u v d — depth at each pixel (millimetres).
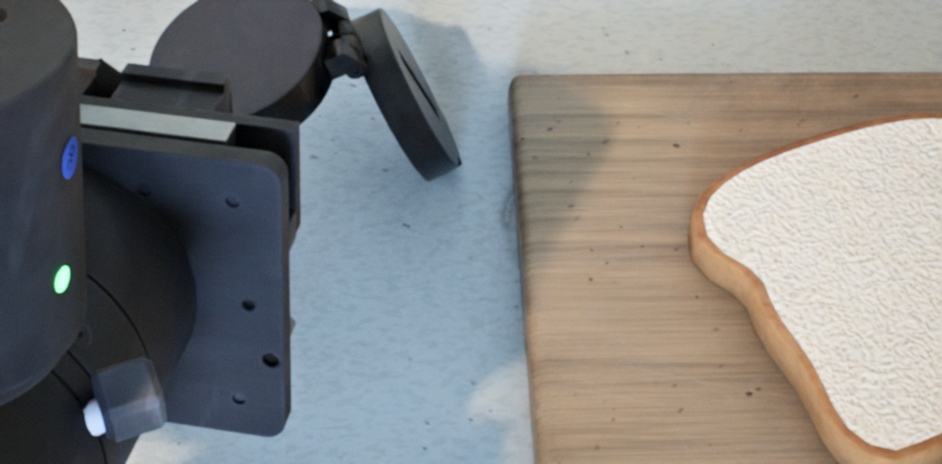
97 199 403
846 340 540
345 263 591
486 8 667
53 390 359
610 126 610
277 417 436
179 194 409
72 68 311
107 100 423
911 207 573
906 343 540
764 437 534
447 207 607
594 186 593
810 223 568
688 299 565
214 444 547
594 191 592
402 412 556
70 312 330
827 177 580
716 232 565
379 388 561
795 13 669
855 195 576
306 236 598
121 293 389
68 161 315
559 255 575
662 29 662
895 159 586
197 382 435
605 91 620
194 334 428
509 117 621
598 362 549
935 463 526
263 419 438
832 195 576
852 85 624
